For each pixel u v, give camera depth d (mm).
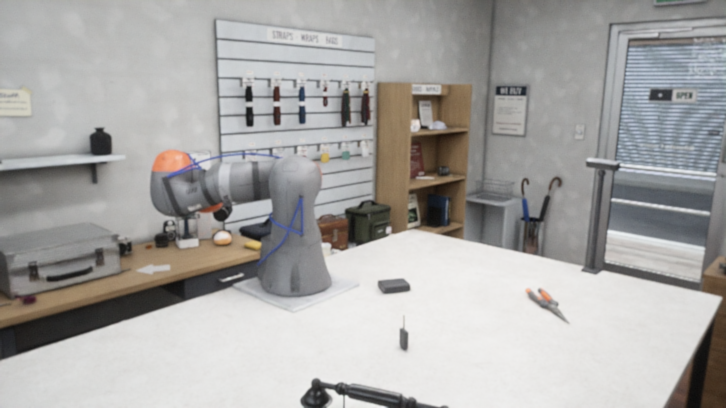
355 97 3636
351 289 1838
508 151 4887
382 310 1673
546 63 4532
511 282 1934
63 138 2349
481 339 1489
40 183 2309
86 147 2425
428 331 1533
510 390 1238
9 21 2137
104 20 2399
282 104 3176
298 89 3248
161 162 1743
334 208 3637
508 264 2133
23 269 1967
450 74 4449
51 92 2286
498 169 4982
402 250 2296
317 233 1775
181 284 2317
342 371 1310
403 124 3691
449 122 4330
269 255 1776
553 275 2014
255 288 1803
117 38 2452
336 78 3467
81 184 2433
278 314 1632
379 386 1246
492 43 4839
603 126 4351
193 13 2704
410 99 3622
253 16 2966
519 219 4798
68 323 2485
